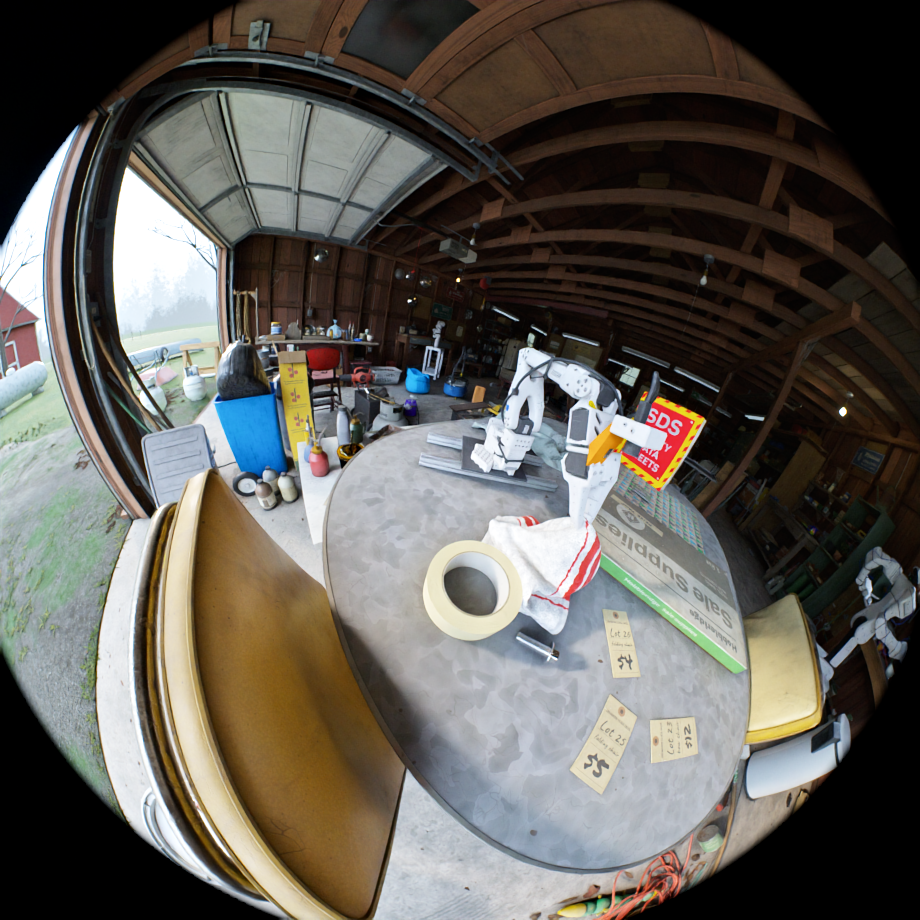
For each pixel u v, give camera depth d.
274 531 0.856
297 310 2.913
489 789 0.051
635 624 0.189
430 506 0.335
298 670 0.110
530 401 0.348
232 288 1.707
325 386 2.865
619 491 0.511
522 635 0.174
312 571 0.768
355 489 0.325
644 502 0.487
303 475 0.701
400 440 0.495
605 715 0.097
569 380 0.218
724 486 1.243
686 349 2.781
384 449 0.446
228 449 1.209
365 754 0.080
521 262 2.615
